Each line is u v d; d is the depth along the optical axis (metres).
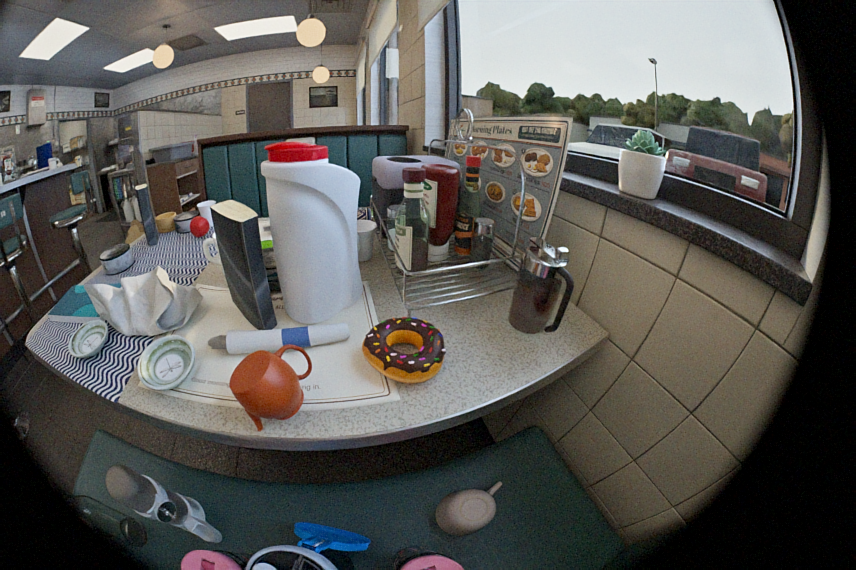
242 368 0.183
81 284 0.260
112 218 2.627
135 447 0.149
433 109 1.065
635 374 0.192
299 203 0.280
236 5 1.969
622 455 0.136
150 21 1.503
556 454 0.246
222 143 1.077
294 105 4.156
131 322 0.216
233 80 3.729
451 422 0.194
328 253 0.320
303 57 3.929
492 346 0.283
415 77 1.150
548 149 0.341
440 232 0.415
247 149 1.074
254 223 0.274
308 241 0.296
